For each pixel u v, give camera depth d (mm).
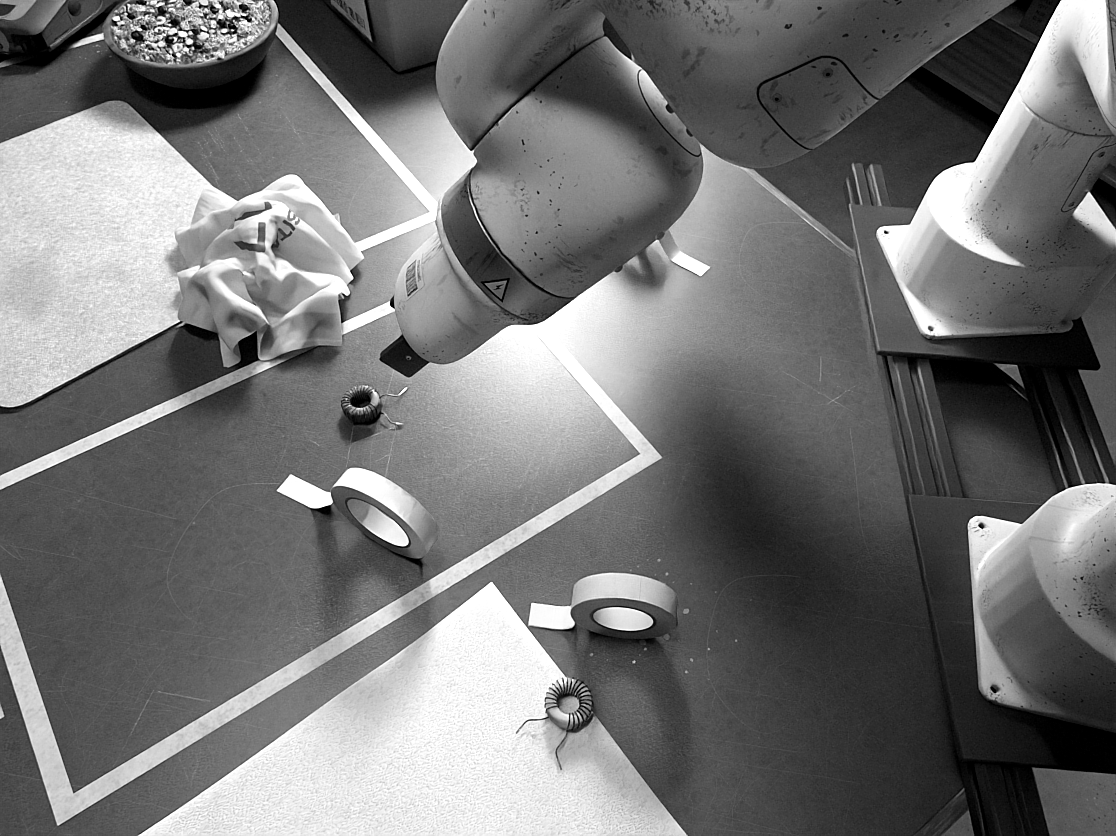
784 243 775
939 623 524
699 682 533
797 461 634
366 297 715
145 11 854
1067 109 535
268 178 800
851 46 246
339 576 565
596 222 333
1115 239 629
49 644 531
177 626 541
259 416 639
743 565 582
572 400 660
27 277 709
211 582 559
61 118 840
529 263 351
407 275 395
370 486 519
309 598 555
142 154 808
